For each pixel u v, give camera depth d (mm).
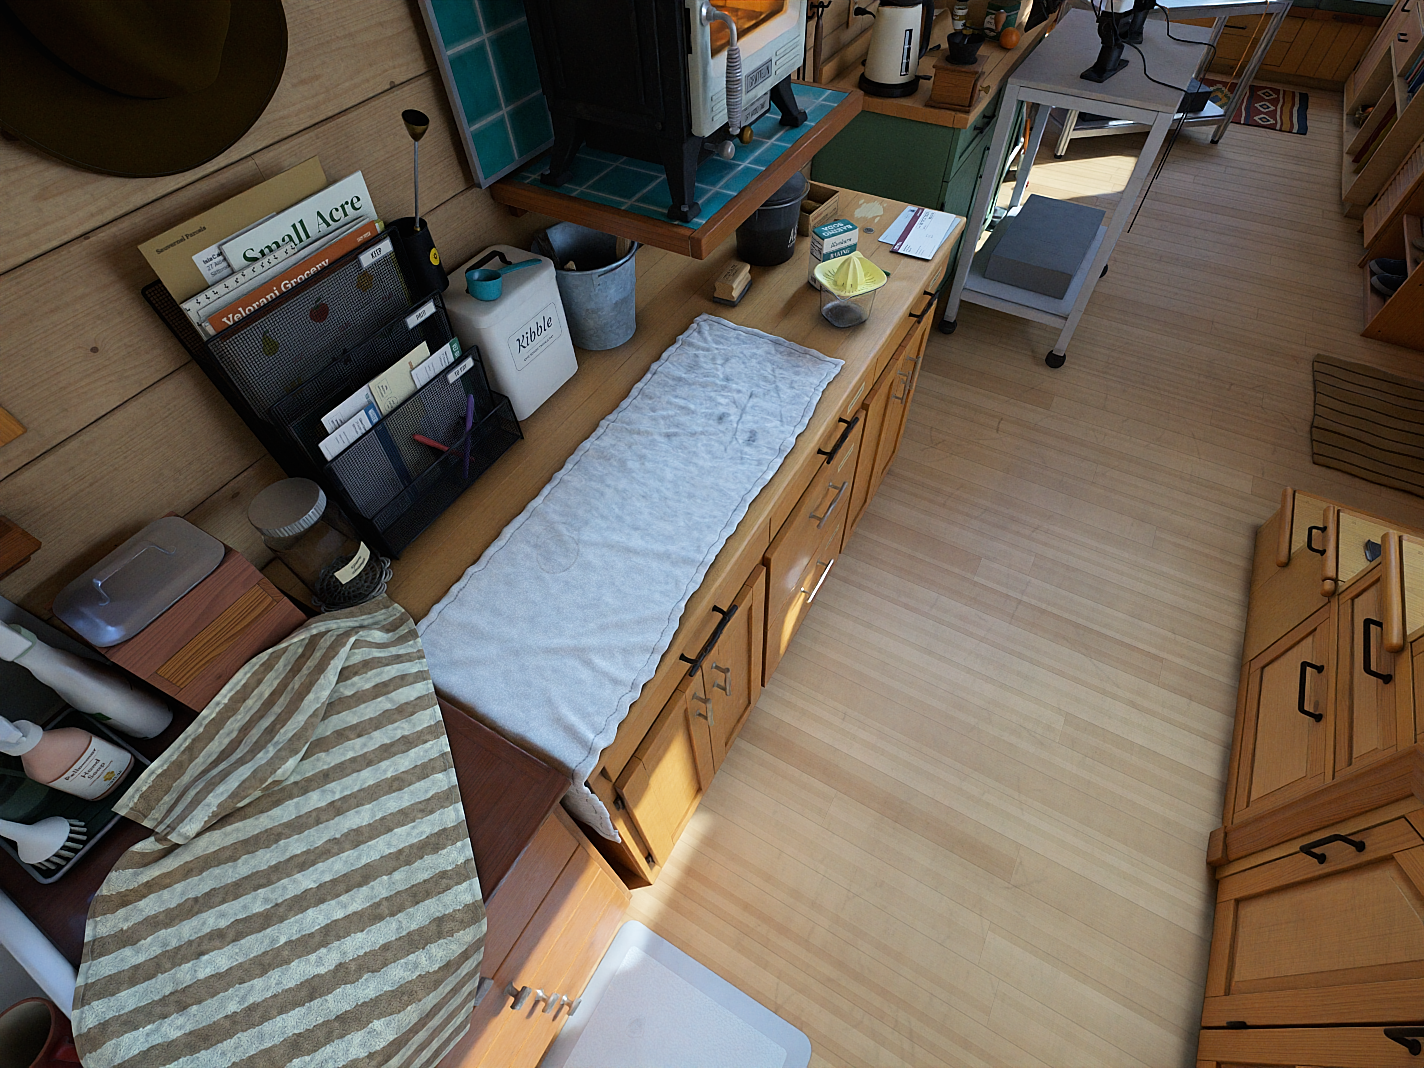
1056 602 1950
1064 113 3640
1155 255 3041
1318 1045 1036
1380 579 1386
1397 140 2929
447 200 1061
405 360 916
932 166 2022
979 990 1389
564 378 1244
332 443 868
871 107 1979
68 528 777
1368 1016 972
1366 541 1595
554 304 1140
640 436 1153
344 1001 640
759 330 1319
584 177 1100
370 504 979
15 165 626
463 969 694
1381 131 3222
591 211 1039
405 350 966
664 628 922
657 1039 1344
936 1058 1323
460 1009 723
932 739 1714
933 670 1829
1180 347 2640
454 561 1010
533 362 1151
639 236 1027
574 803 929
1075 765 1665
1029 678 1808
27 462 721
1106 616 1917
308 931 677
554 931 1039
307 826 740
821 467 1377
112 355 750
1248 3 3166
